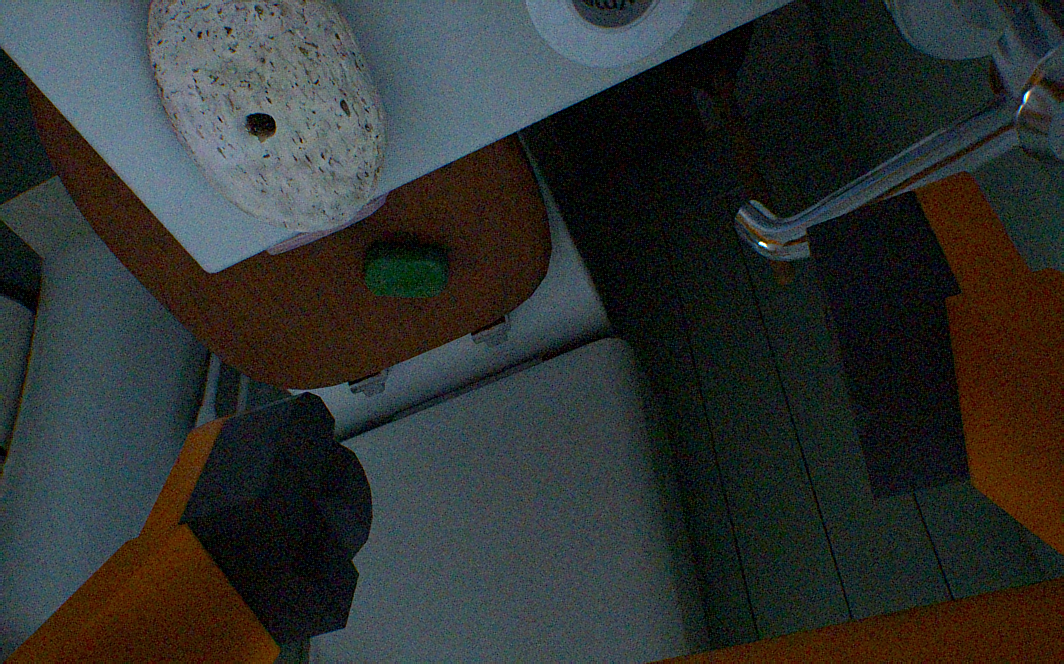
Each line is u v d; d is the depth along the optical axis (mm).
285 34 268
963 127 148
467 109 329
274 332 902
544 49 315
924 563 913
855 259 77
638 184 1362
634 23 225
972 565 894
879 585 920
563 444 937
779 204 1233
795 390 1076
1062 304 64
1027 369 64
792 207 1221
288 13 268
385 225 821
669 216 1302
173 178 338
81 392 1243
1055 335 62
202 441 100
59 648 81
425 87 321
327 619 96
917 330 71
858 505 972
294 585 94
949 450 78
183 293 858
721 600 981
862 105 1055
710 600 987
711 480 1061
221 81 271
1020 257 69
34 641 84
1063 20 136
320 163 294
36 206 1341
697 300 1207
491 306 906
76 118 317
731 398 1107
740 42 1167
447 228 830
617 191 1373
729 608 973
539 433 958
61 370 1266
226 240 360
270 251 814
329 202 308
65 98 312
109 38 298
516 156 791
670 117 1332
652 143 1361
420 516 966
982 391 71
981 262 70
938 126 737
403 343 930
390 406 1075
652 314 1227
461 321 916
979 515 915
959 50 177
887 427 77
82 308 1317
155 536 90
